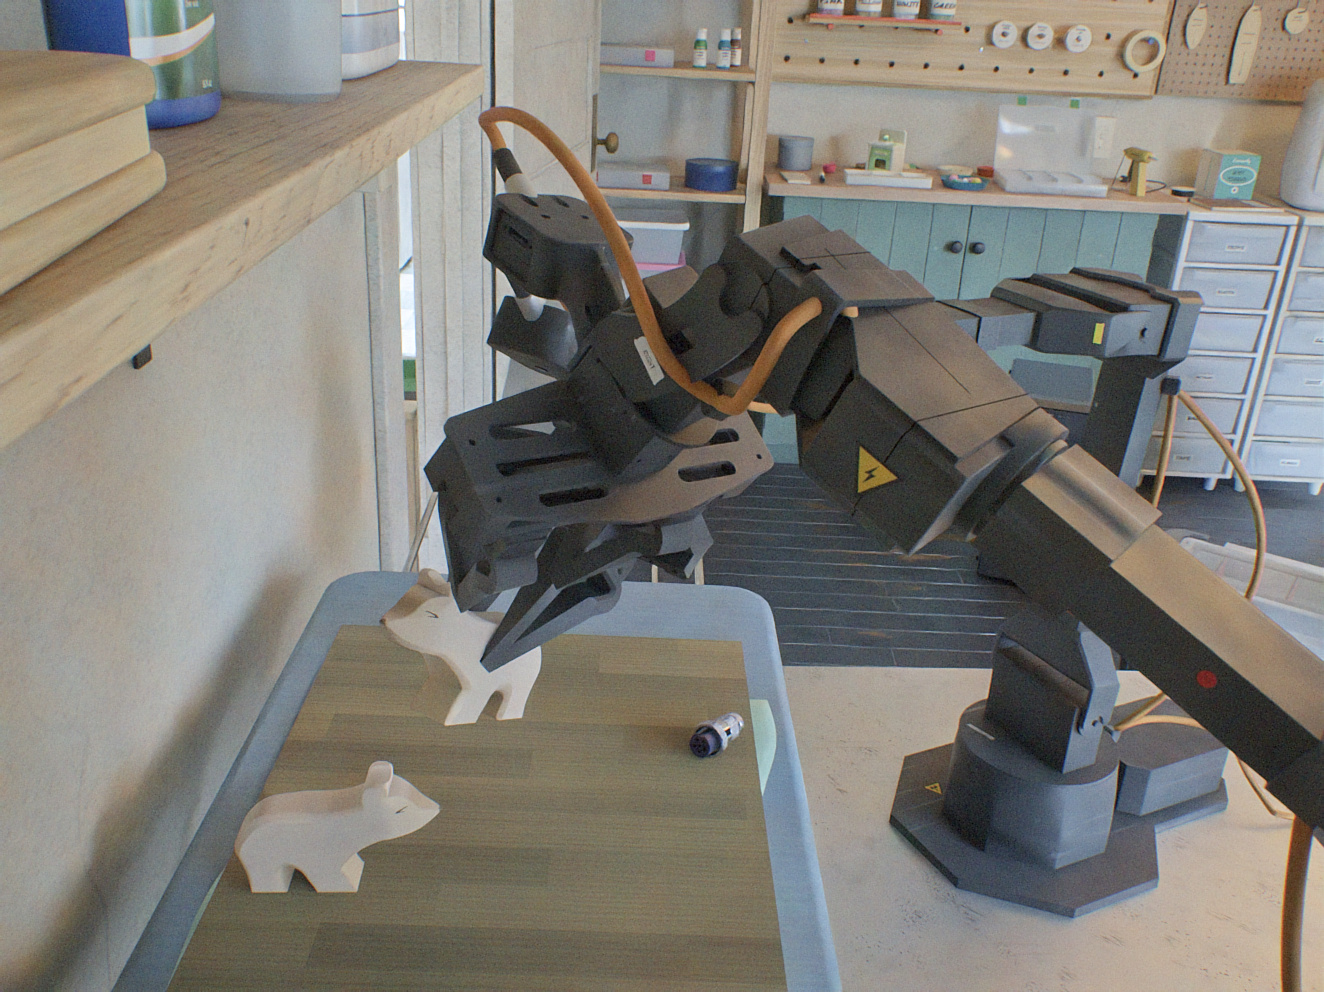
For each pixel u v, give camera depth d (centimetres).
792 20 354.2
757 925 68.5
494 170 242.5
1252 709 33.8
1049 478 36.6
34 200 27.2
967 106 365.7
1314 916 92.6
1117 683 91.1
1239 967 87.3
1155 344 79.9
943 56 356.5
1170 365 82.2
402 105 59.6
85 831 73.4
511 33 225.9
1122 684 121.7
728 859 73.4
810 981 65.1
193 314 87.0
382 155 53.2
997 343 76.7
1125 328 77.0
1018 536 36.2
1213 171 356.5
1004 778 93.4
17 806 65.0
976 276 346.2
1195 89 362.2
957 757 97.6
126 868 79.9
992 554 36.9
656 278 43.7
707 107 365.3
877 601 294.5
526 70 238.0
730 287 39.6
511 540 46.0
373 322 143.4
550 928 67.4
